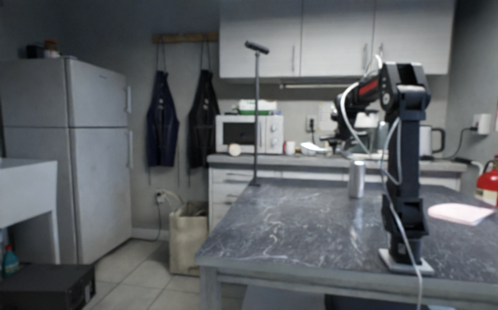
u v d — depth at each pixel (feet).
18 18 6.816
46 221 6.435
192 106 7.480
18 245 6.664
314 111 7.172
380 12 5.666
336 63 5.928
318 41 5.938
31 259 6.646
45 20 7.553
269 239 2.400
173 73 7.708
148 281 6.169
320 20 5.881
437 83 6.605
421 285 1.731
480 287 1.773
